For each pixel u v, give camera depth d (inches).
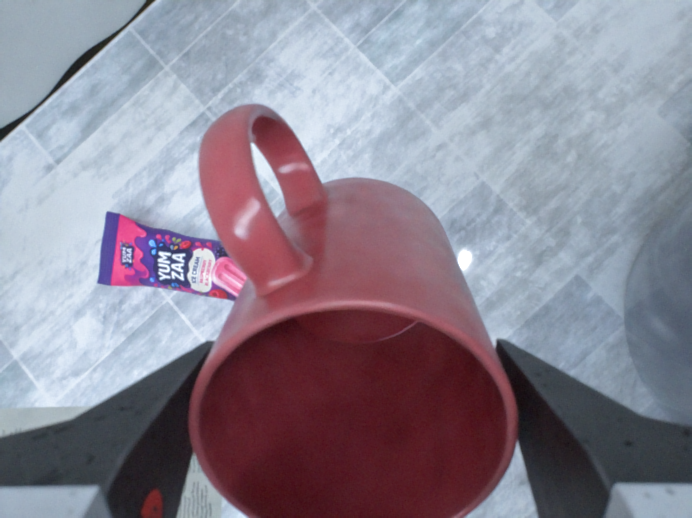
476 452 5.20
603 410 3.84
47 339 15.61
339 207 6.05
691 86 14.49
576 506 3.48
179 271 14.06
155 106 16.06
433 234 6.13
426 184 14.95
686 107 14.45
